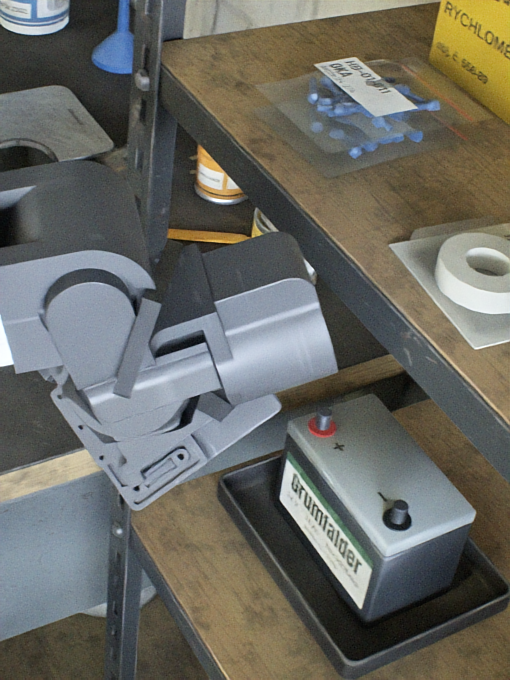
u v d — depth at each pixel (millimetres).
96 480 1217
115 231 483
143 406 532
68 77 1564
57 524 1228
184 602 967
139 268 478
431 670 943
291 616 969
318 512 979
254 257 534
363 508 922
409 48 801
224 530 1031
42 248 469
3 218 509
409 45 805
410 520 915
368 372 1215
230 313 524
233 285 523
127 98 1539
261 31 795
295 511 1016
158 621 1773
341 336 1219
